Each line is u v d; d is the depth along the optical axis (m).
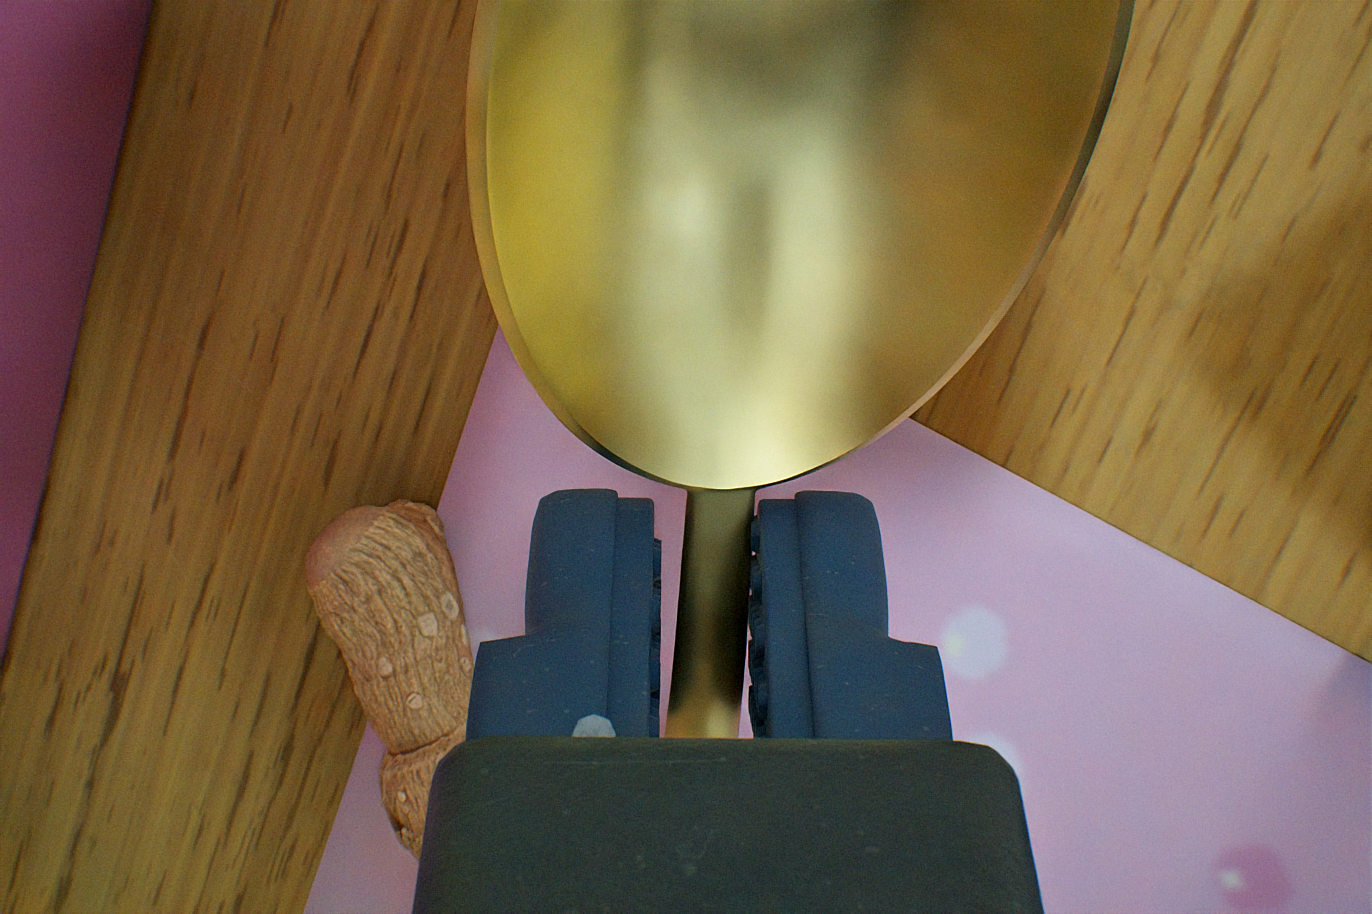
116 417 0.389
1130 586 0.327
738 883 0.128
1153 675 0.331
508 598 0.370
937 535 0.336
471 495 0.365
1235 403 0.312
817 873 0.129
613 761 0.137
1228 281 0.306
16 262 0.354
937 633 0.342
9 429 0.377
